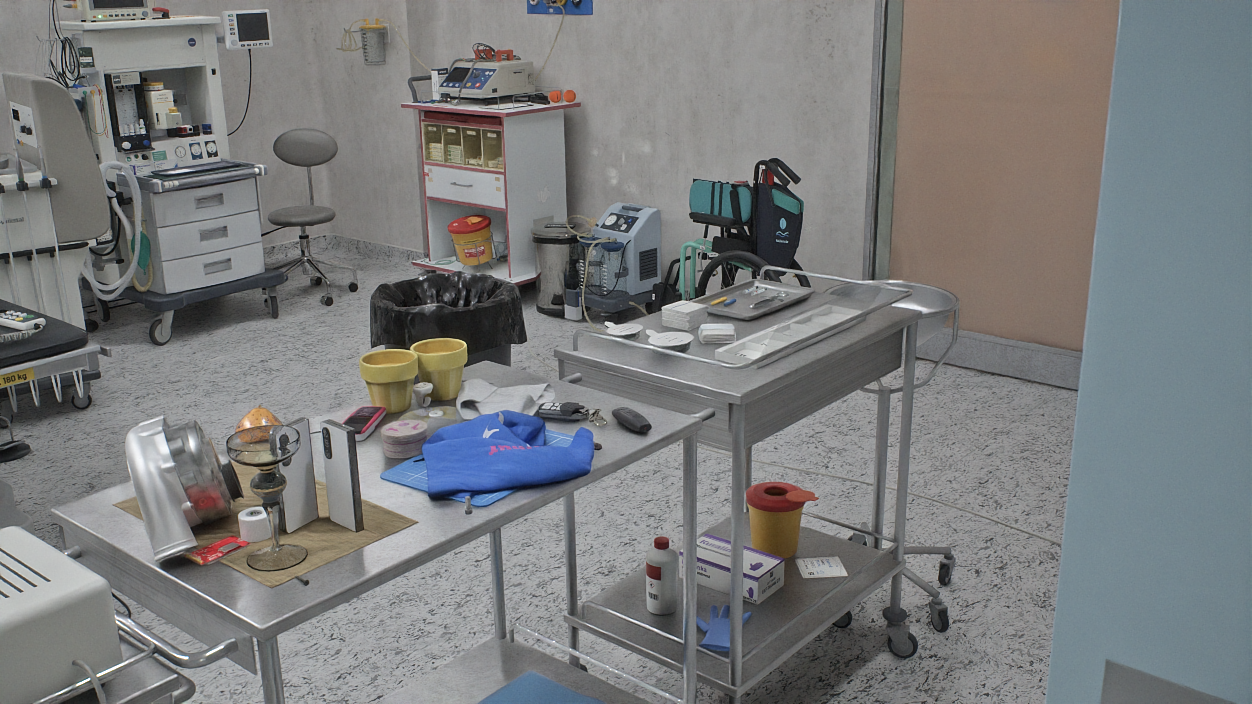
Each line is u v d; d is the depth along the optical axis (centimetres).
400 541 167.7
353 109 709.2
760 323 266.3
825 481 404.0
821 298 285.3
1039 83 463.2
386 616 324.5
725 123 568.8
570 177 642.3
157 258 560.9
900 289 274.1
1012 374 498.0
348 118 714.3
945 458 420.8
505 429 194.3
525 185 607.9
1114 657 58.8
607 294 574.8
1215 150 50.2
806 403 247.3
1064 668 60.8
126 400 493.1
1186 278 52.2
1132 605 57.6
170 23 567.4
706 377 232.1
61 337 306.3
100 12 543.0
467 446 190.9
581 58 616.6
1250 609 54.0
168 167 576.9
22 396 500.1
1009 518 374.8
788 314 272.8
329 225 751.0
